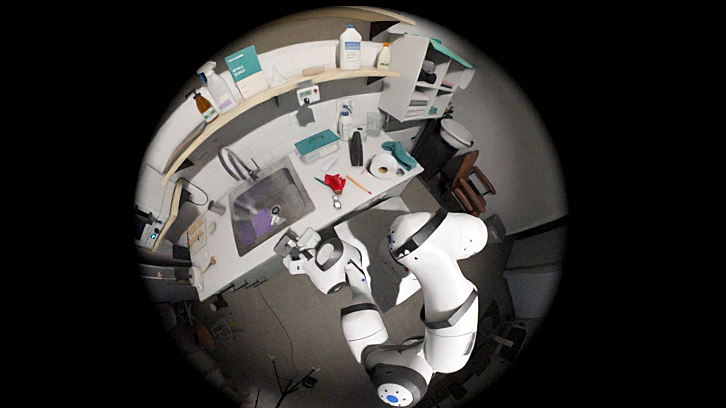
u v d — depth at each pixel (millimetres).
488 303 1144
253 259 538
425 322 166
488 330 894
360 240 566
